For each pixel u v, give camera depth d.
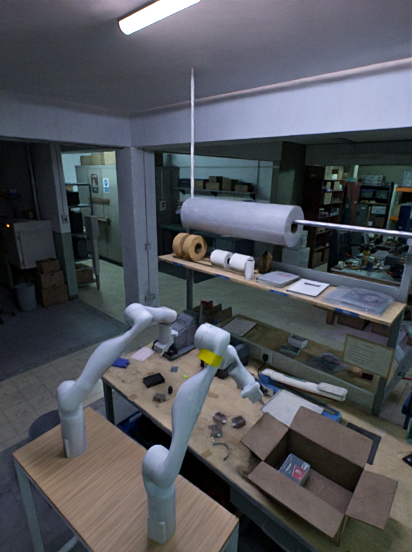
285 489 1.074
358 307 1.359
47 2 1.245
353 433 1.261
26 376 3.305
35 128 2.829
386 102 1.865
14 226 4.672
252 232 6.626
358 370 2.150
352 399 1.705
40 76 2.214
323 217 7.051
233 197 6.873
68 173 7.579
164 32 1.489
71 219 5.353
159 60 1.857
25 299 4.734
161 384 1.844
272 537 1.152
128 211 3.878
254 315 4.850
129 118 3.475
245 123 2.524
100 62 1.910
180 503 1.159
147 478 0.990
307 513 0.992
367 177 8.204
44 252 5.076
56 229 5.003
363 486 1.096
